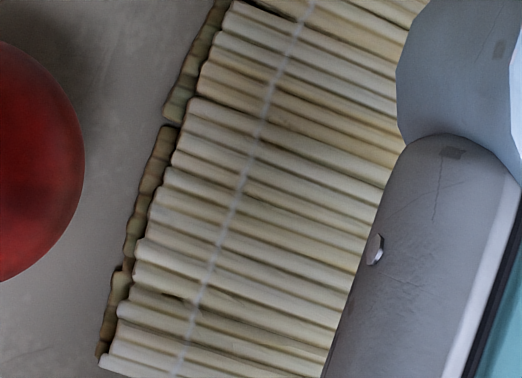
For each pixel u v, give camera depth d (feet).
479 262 0.221
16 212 0.710
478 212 0.222
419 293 0.227
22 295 0.889
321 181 0.945
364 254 0.254
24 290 0.890
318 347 0.937
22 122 0.709
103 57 0.917
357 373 0.235
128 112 0.922
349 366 0.239
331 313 0.938
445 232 0.226
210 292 0.906
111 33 0.920
